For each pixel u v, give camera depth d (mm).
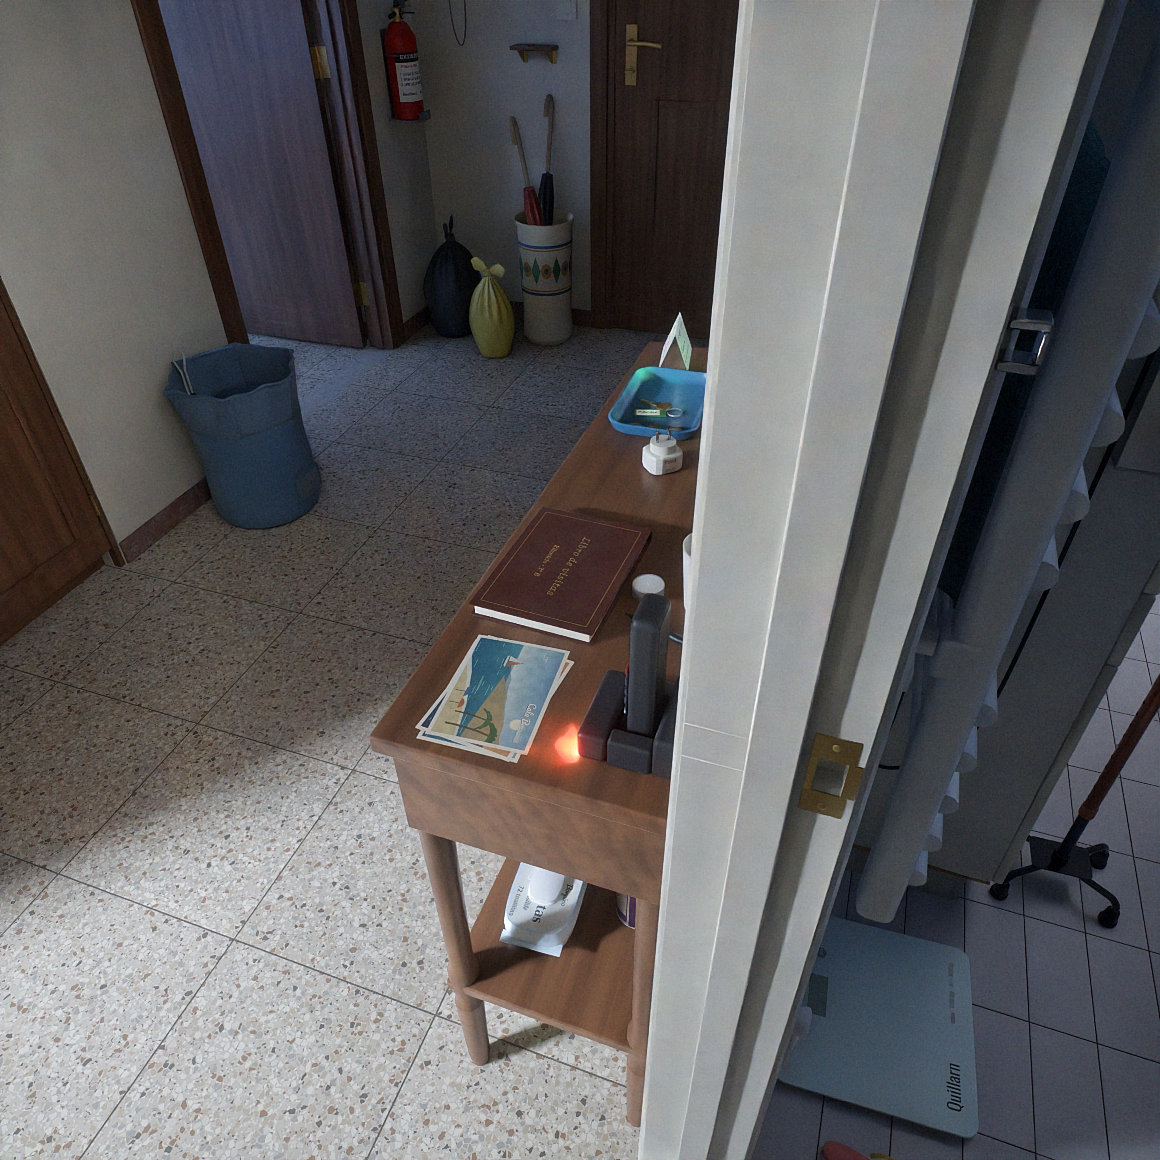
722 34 2842
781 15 293
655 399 1377
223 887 1606
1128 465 950
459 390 3190
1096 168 563
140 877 1625
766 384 375
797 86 304
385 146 3145
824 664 459
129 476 2335
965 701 542
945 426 359
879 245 315
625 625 962
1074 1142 1265
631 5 2880
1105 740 1854
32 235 1935
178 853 1664
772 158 320
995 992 1436
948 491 376
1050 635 1164
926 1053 1341
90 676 2045
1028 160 294
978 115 291
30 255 1940
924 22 272
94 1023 1416
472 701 870
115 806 1752
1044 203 320
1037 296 563
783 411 380
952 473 371
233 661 2078
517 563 1022
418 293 3579
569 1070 1350
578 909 1232
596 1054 1368
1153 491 1004
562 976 1186
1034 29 273
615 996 1164
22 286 1937
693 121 3028
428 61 3214
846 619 436
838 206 323
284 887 1604
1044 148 291
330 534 2484
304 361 3404
